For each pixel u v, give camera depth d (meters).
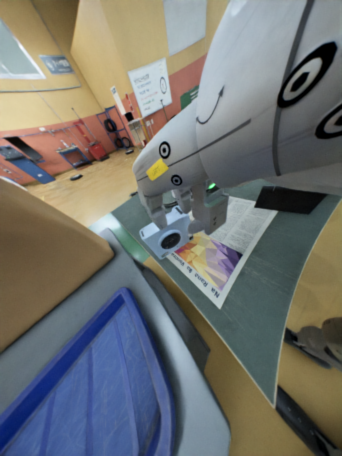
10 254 0.277
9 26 4.833
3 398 0.298
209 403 0.206
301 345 0.651
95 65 4.830
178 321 0.657
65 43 5.398
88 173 5.051
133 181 3.023
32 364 0.313
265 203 0.330
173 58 4.885
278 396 0.613
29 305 0.338
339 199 0.309
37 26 5.063
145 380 0.233
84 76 5.714
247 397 0.639
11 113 5.085
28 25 4.981
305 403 0.616
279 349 0.186
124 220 0.513
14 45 4.921
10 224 0.257
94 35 4.168
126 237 1.591
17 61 4.980
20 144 5.254
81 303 0.363
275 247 0.266
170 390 0.203
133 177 3.237
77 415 0.243
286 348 0.685
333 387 0.628
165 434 0.183
